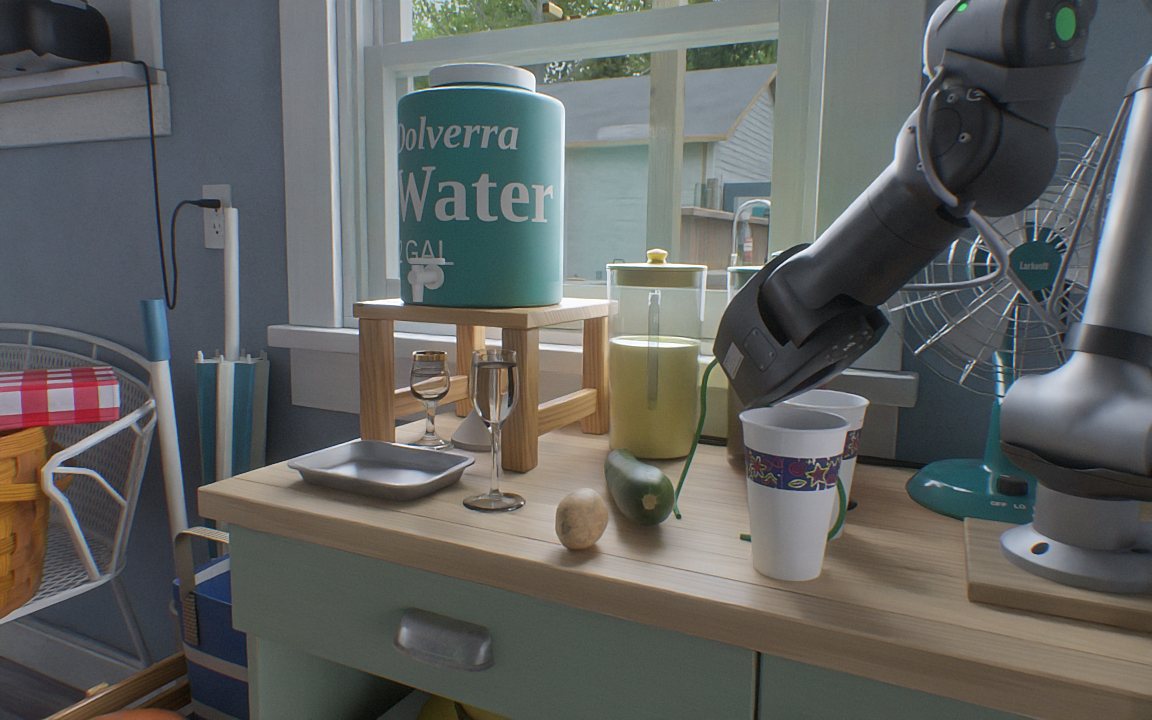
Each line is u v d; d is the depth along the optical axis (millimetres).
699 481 837
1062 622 529
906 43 878
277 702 865
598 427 1033
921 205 491
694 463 907
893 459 916
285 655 871
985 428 903
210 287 1460
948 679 488
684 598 563
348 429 1344
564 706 644
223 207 1416
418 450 868
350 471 845
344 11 1251
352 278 1308
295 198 1314
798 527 577
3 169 1716
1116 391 548
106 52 1506
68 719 1048
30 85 1497
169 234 1495
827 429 560
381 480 750
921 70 887
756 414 629
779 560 586
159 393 1288
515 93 852
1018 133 459
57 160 1626
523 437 852
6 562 1171
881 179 516
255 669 840
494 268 867
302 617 772
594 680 628
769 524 585
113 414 1266
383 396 944
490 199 857
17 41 1389
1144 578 540
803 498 571
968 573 573
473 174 851
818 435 561
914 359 929
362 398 948
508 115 851
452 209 858
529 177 872
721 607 551
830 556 637
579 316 938
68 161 1610
